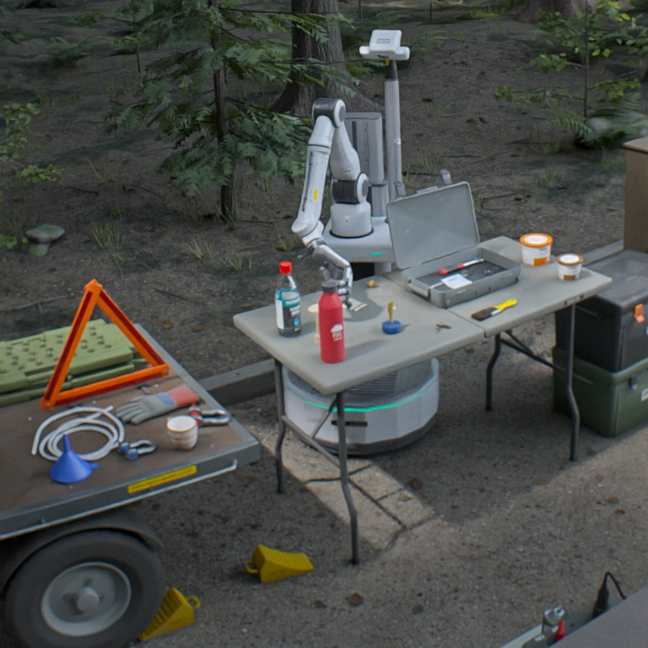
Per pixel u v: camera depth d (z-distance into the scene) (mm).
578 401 3556
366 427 3394
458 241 3437
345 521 3059
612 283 3534
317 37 5773
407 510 3100
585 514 2973
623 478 3156
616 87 7351
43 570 2263
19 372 2834
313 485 3290
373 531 2992
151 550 2441
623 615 249
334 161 3427
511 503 3087
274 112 5905
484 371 4077
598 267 3702
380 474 3332
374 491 3227
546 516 2989
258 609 2616
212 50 5627
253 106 5954
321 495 3224
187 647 2446
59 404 2752
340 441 2797
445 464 3373
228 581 2755
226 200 6081
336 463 2844
